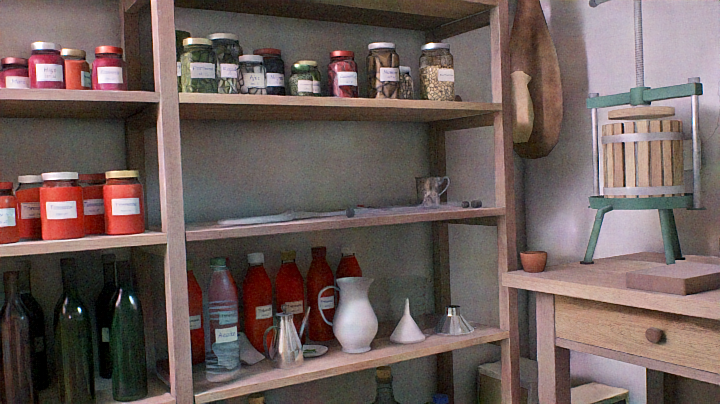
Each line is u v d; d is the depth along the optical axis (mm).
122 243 1383
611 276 1610
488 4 1903
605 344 1563
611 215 2158
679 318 1397
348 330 1746
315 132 2021
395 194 2176
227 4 1789
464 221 2112
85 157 1680
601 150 2178
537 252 1764
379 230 2145
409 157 2204
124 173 1421
